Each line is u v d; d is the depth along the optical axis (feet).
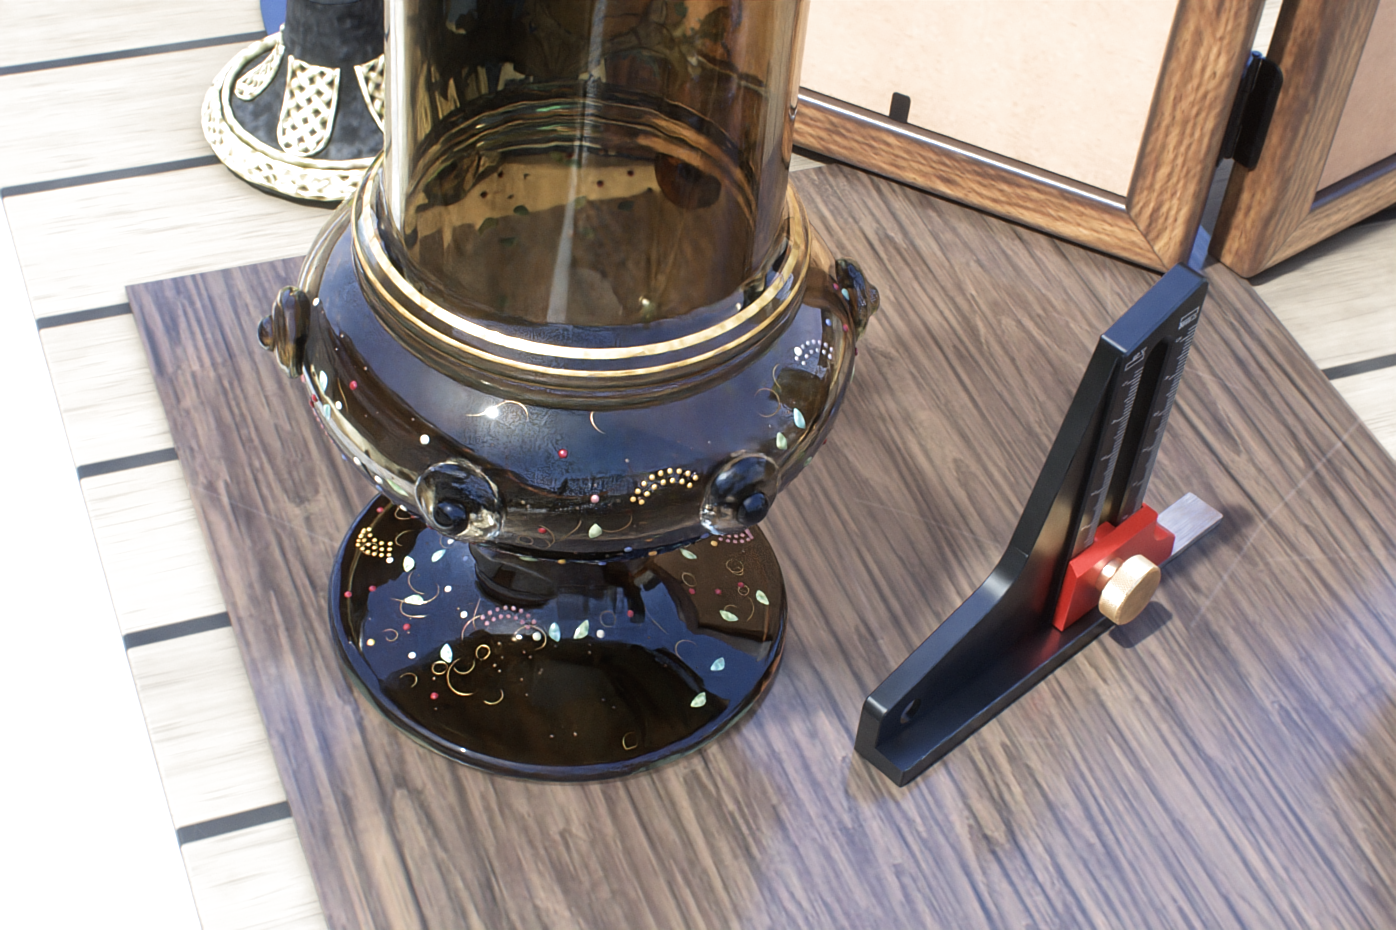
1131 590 1.593
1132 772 1.564
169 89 2.027
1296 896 1.502
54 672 1.569
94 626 1.602
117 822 1.486
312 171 1.912
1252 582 1.705
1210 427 1.824
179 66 2.052
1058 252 1.967
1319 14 1.793
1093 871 1.501
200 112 2.007
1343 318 1.952
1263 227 1.925
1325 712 1.619
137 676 1.553
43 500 1.682
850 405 1.802
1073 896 1.485
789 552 1.682
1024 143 1.942
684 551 1.632
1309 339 1.927
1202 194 1.893
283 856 1.460
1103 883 1.495
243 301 1.823
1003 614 1.568
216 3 2.128
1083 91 1.888
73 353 1.773
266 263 1.858
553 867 1.463
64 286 1.828
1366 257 2.016
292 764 1.502
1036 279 1.937
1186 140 1.861
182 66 2.053
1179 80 1.831
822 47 1.970
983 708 1.569
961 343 1.869
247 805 1.485
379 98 1.936
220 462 1.693
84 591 1.624
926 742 1.543
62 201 1.903
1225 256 1.969
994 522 1.724
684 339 1.306
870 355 1.847
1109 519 1.621
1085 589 1.613
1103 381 1.474
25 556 1.642
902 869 1.488
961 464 1.766
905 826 1.513
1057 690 1.610
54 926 1.426
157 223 1.894
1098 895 1.488
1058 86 1.895
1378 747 1.601
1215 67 1.811
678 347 1.304
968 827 1.517
